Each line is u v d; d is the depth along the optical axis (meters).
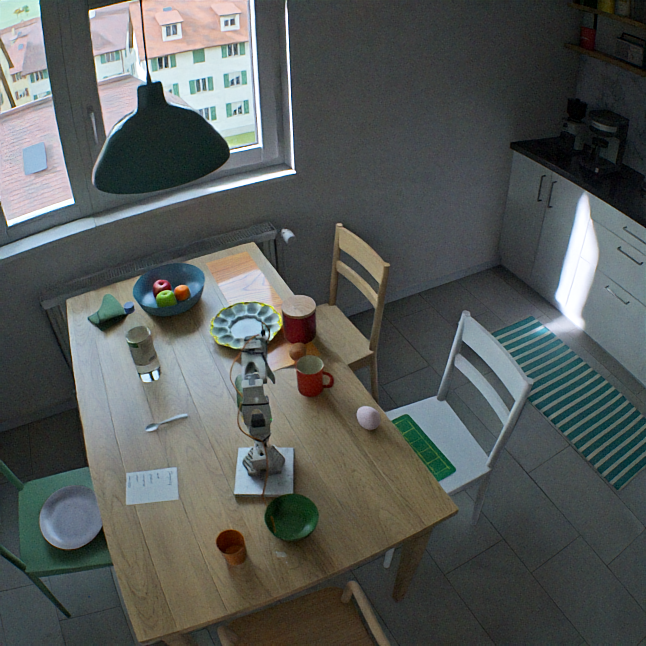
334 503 1.227
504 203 3.064
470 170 2.776
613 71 2.439
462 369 1.719
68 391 2.363
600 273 2.505
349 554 1.113
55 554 1.338
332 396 1.511
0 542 1.760
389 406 2.440
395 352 2.732
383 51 2.117
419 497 1.231
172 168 0.997
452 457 1.662
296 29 1.887
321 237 2.578
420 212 2.785
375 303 1.992
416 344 2.776
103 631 1.518
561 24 2.428
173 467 1.310
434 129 2.501
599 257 2.480
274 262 2.377
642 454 2.079
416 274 3.051
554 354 2.667
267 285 1.946
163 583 1.039
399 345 2.773
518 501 1.979
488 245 3.216
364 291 2.067
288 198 2.361
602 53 2.373
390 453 1.344
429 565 1.783
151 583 1.036
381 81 2.208
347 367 1.604
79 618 1.545
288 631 1.126
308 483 1.276
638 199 2.251
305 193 2.387
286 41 1.919
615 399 2.376
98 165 1.032
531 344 2.738
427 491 1.244
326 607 1.182
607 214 2.335
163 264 2.109
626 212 2.171
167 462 1.323
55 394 2.332
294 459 1.336
